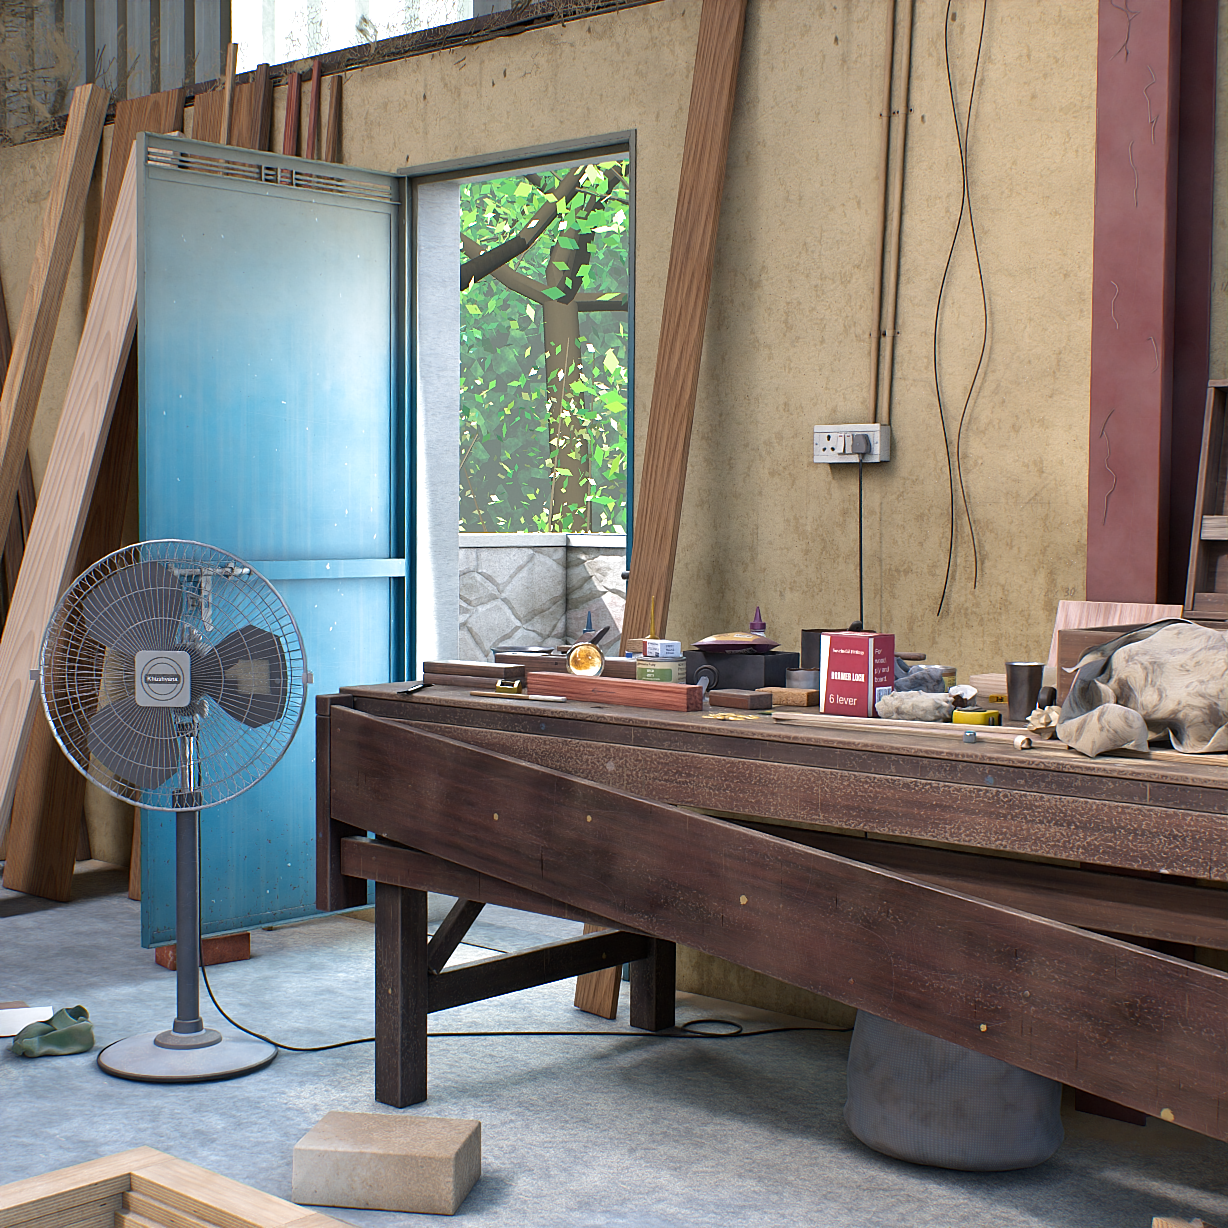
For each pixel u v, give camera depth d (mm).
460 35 5293
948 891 2915
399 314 5386
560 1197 3378
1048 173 4054
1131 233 3707
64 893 5858
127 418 5973
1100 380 3762
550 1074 4114
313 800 5254
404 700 3805
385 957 3878
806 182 4470
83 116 6304
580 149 4975
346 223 5248
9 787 5618
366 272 5305
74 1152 3594
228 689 4061
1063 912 2932
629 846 3333
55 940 5348
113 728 4009
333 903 3889
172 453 4883
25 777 6071
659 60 4753
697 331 4537
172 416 4878
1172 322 3858
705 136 4575
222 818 5042
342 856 3890
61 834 5896
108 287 5978
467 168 5264
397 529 5420
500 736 3633
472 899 3640
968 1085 3442
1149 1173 3524
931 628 4288
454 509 5603
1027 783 2885
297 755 5208
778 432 4551
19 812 6066
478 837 3585
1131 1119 3776
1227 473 3605
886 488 4354
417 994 3890
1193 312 3838
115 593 4056
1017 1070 3439
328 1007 4652
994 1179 3486
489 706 3644
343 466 5277
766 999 4637
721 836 3195
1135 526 3724
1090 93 3982
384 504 5387
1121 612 3731
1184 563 3870
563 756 3525
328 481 5243
